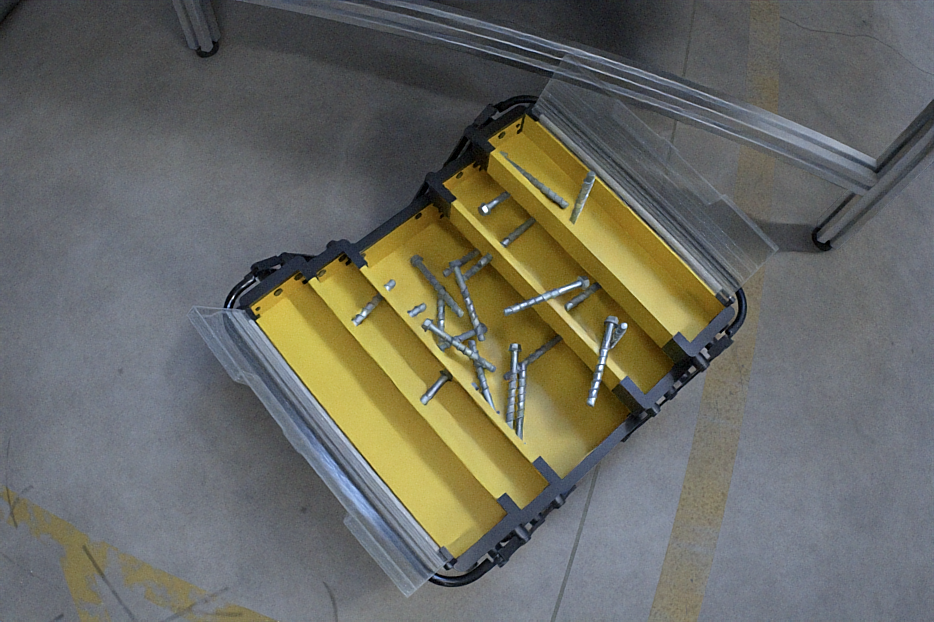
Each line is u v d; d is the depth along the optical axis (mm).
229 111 1115
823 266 1076
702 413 966
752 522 908
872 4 1388
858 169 887
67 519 846
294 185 1066
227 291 991
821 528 907
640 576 874
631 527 899
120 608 808
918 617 854
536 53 919
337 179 1074
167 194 1048
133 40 1174
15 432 884
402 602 845
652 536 895
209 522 865
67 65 1147
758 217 1102
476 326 963
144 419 910
